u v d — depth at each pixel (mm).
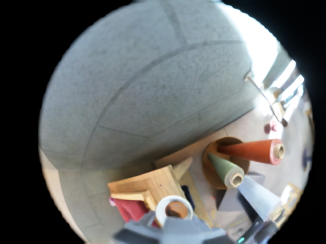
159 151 623
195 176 952
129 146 278
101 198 277
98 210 188
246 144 260
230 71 115
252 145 206
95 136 127
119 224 236
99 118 99
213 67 102
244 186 199
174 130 331
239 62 87
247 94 260
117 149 251
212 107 267
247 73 118
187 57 76
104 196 310
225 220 629
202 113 284
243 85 179
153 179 274
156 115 184
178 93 145
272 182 461
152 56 61
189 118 280
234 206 471
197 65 93
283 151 70
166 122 239
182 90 141
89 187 238
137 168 815
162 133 306
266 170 581
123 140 216
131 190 304
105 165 362
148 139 300
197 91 158
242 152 274
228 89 184
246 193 164
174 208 126
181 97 160
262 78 142
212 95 193
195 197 707
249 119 807
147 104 138
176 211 121
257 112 759
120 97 94
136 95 108
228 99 249
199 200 685
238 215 572
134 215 204
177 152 1082
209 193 846
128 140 232
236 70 112
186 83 127
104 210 230
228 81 148
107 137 159
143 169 897
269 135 640
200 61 86
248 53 56
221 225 617
